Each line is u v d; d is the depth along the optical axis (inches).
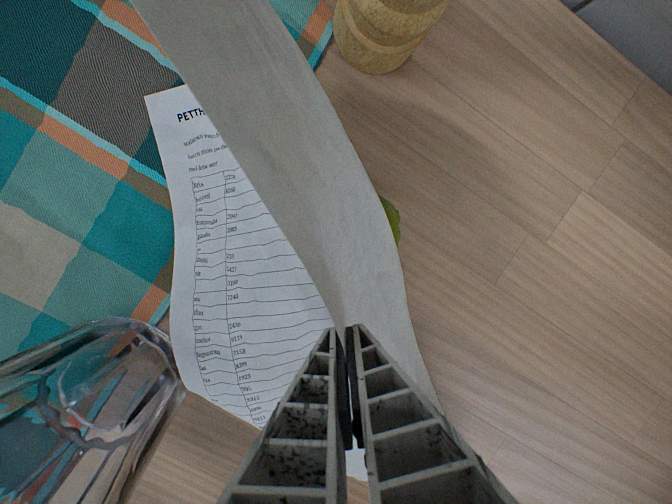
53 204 8.14
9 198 8.03
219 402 7.95
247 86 3.16
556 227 9.49
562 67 8.89
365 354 3.53
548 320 9.86
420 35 6.77
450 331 9.62
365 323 4.95
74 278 8.42
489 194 9.17
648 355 10.33
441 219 9.14
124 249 8.43
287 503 2.19
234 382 7.65
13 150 7.91
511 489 10.53
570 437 10.48
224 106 2.71
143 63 7.91
